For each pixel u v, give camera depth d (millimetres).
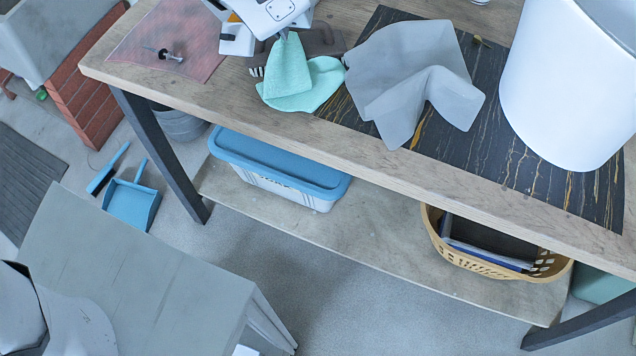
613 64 370
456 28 742
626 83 375
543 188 564
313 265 1381
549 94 497
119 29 753
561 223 535
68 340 339
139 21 760
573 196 557
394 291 1335
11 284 261
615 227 527
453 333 1254
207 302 475
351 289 1339
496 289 1145
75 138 1651
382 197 1305
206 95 650
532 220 539
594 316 803
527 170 580
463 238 1077
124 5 1484
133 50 714
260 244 1418
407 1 783
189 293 480
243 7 361
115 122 1660
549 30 440
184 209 1482
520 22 535
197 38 723
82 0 1153
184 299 476
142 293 476
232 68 680
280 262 1386
